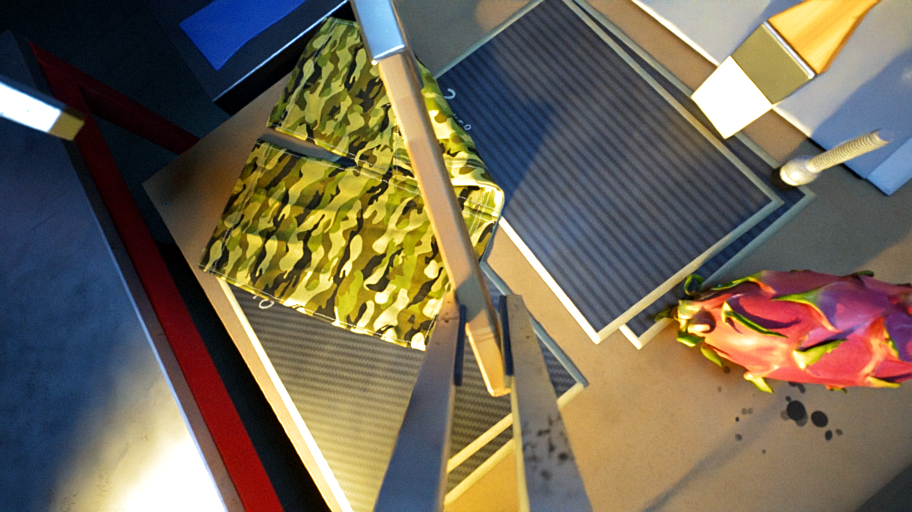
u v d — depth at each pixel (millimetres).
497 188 253
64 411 281
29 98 67
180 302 340
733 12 270
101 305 296
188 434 267
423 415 62
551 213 258
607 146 263
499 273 255
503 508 226
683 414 225
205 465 262
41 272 309
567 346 240
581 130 268
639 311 238
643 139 261
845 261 231
